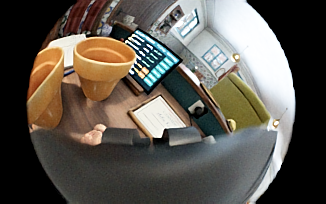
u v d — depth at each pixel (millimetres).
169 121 284
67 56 129
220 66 3063
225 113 687
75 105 130
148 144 93
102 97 174
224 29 1534
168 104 338
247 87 532
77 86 150
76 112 126
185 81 365
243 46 1350
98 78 104
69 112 111
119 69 117
